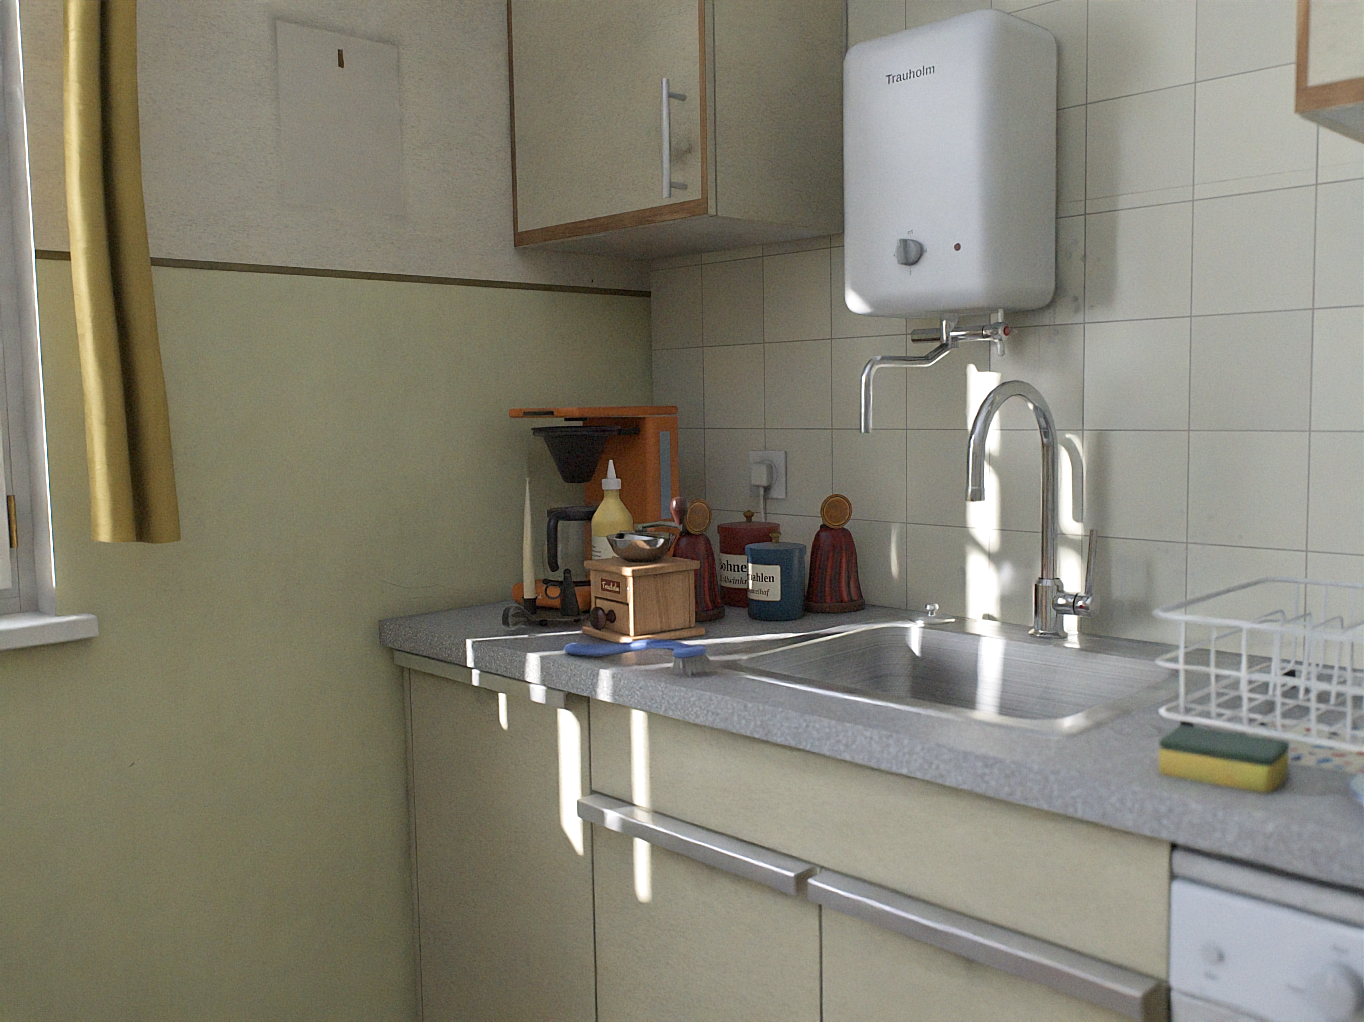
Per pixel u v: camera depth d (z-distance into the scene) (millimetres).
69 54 1523
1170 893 1084
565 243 2054
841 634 1757
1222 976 1037
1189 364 1606
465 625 1889
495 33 2054
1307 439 1509
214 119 1727
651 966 1594
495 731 1809
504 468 2110
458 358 2032
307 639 1866
